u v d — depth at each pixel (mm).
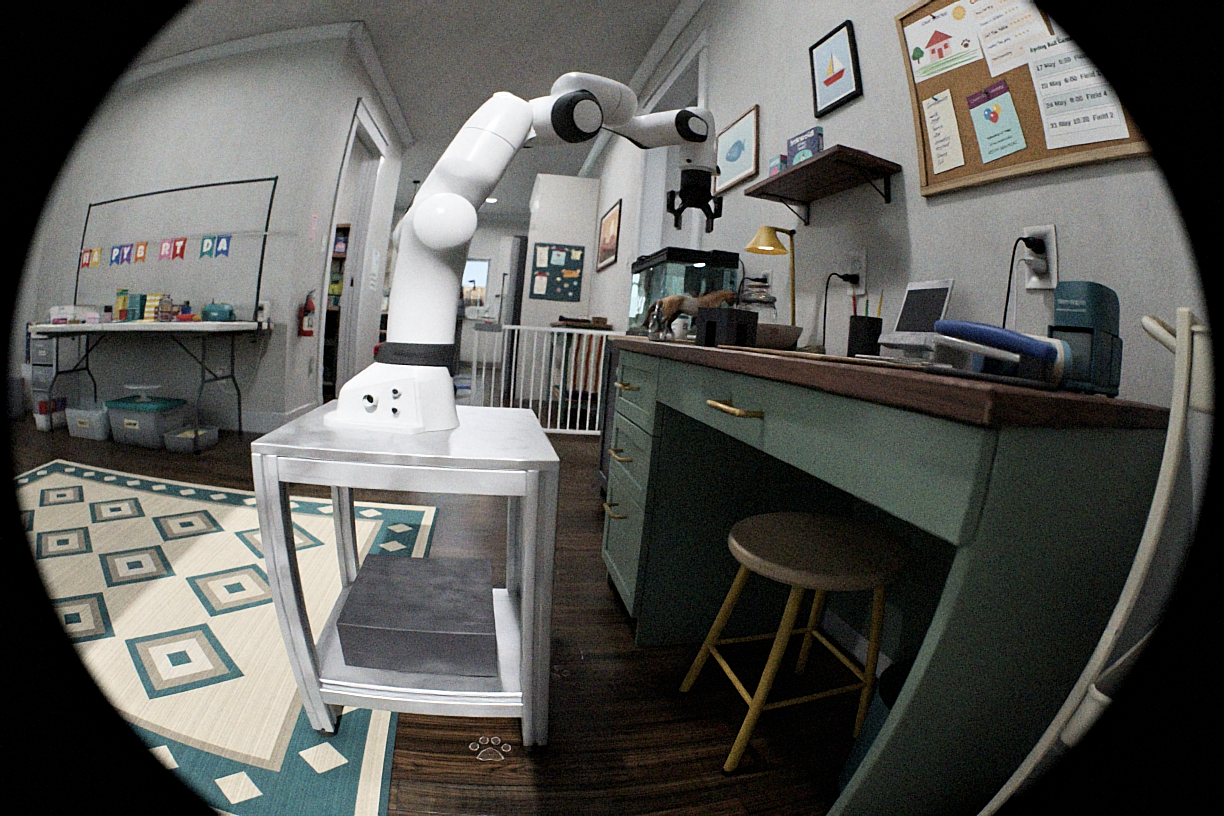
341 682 686
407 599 850
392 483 650
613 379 2204
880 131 1114
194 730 543
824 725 831
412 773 641
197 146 2512
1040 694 411
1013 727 412
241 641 884
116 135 2273
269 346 2860
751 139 1851
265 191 2702
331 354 5254
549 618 718
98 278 2459
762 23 1680
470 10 2602
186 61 2296
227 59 2417
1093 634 421
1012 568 335
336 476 633
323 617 1090
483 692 739
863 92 1152
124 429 2086
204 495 1700
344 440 680
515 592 1124
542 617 716
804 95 1459
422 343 813
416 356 786
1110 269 533
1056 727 263
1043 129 602
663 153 3511
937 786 397
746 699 745
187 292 2677
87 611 708
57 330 1818
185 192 2555
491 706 724
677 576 1156
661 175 3532
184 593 990
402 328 785
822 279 1441
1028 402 295
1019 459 315
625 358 1374
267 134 2631
